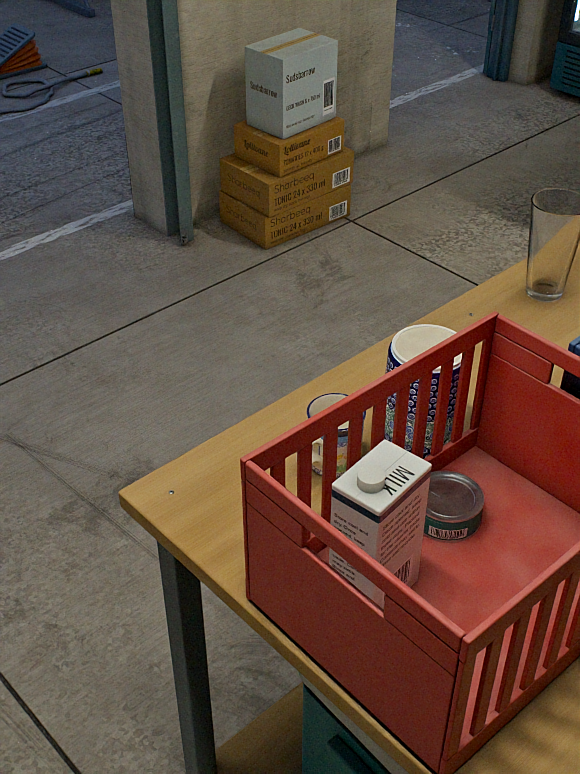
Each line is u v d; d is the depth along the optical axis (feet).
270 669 6.724
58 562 7.483
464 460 4.207
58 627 7.002
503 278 5.412
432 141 13.479
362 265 10.906
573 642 3.309
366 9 11.935
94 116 14.146
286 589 3.338
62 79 15.007
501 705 3.095
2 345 9.707
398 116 14.152
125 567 7.444
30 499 8.016
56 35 16.873
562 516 3.946
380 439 3.708
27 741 6.293
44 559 7.507
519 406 3.961
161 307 10.242
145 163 11.095
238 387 9.181
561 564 2.838
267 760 5.514
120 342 9.748
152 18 9.877
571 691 3.334
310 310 10.199
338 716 4.523
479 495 3.882
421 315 10.127
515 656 2.953
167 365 9.450
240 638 6.928
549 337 4.969
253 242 11.305
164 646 6.874
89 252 11.125
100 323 10.010
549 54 15.121
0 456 8.426
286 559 3.242
